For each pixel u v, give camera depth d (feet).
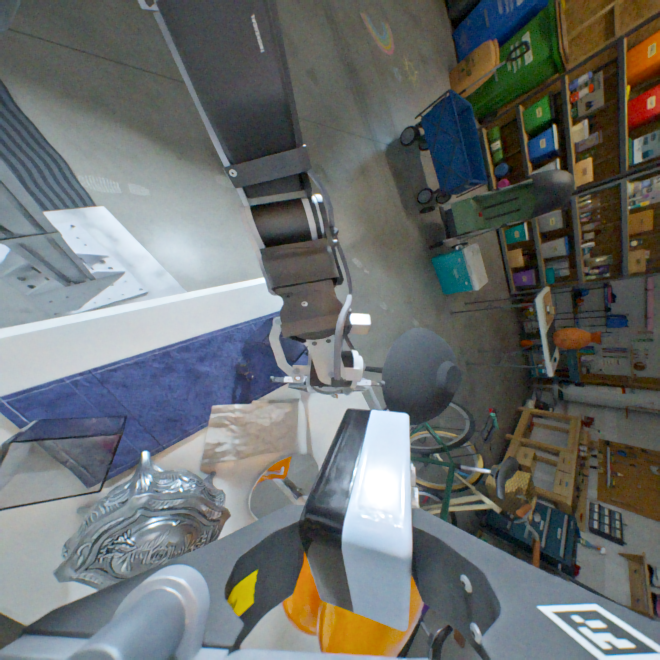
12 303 1.582
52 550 0.864
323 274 0.733
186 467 1.141
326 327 0.702
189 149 3.645
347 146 5.914
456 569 0.231
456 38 10.317
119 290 1.906
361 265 6.112
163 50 3.467
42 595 0.846
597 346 14.870
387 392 2.354
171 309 1.122
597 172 11.458
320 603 0.749
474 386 10.834
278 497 1.419
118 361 0.990
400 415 0.484
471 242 11.152
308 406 1.608
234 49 0.422
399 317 7.143
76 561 0.671
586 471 11.774
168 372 1.100
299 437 1.555
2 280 1.539
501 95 10.593
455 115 6.199
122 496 0.801
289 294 0.729
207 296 1.225
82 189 2.859
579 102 10.263
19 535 0.818
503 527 9.535
